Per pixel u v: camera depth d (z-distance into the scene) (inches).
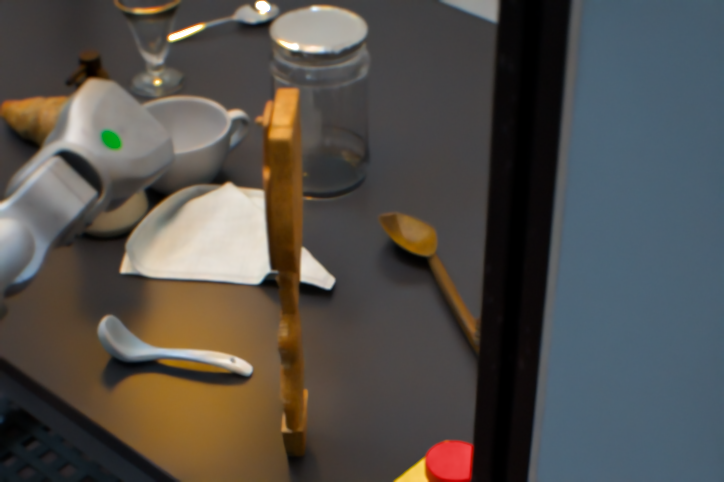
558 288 28.04
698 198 31.19
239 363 46.40
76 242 51.88
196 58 61.77
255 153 56.14
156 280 50.23
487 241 28.59
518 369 30.02
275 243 37.39
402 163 55.64
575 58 24.57
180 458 43.85
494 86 26.21
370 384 46.33
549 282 28.02
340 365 46.99
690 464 39.03
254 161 55.72
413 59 61.68
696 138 29.69
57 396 45.90
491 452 32.15
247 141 56.78
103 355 47.31
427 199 53.86
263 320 48.63
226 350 47.50
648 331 32.46
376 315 48.85
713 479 41.25
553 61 24.94
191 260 50.91
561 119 25.61
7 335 48.06
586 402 31.64
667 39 26.69
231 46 62.55
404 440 44.48
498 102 26.36
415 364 47.05
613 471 34.83
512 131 26.52
